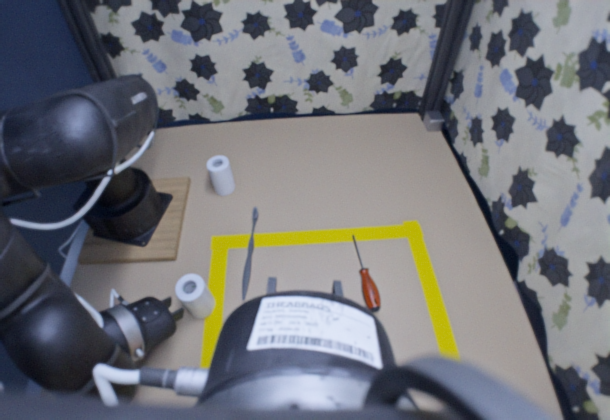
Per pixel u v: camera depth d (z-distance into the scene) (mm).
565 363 413
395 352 476
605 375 346
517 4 468
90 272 569
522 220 538
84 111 245
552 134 437
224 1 611
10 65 1563
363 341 112
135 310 406
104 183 289
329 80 764
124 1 580
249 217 639
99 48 621
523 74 493
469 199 654
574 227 402
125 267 575
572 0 363
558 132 424
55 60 1590
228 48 693
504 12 503
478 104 635
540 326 595
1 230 218
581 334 388
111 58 675
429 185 680
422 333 492
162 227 608
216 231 621
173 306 529
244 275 553
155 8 610
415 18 661
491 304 515
